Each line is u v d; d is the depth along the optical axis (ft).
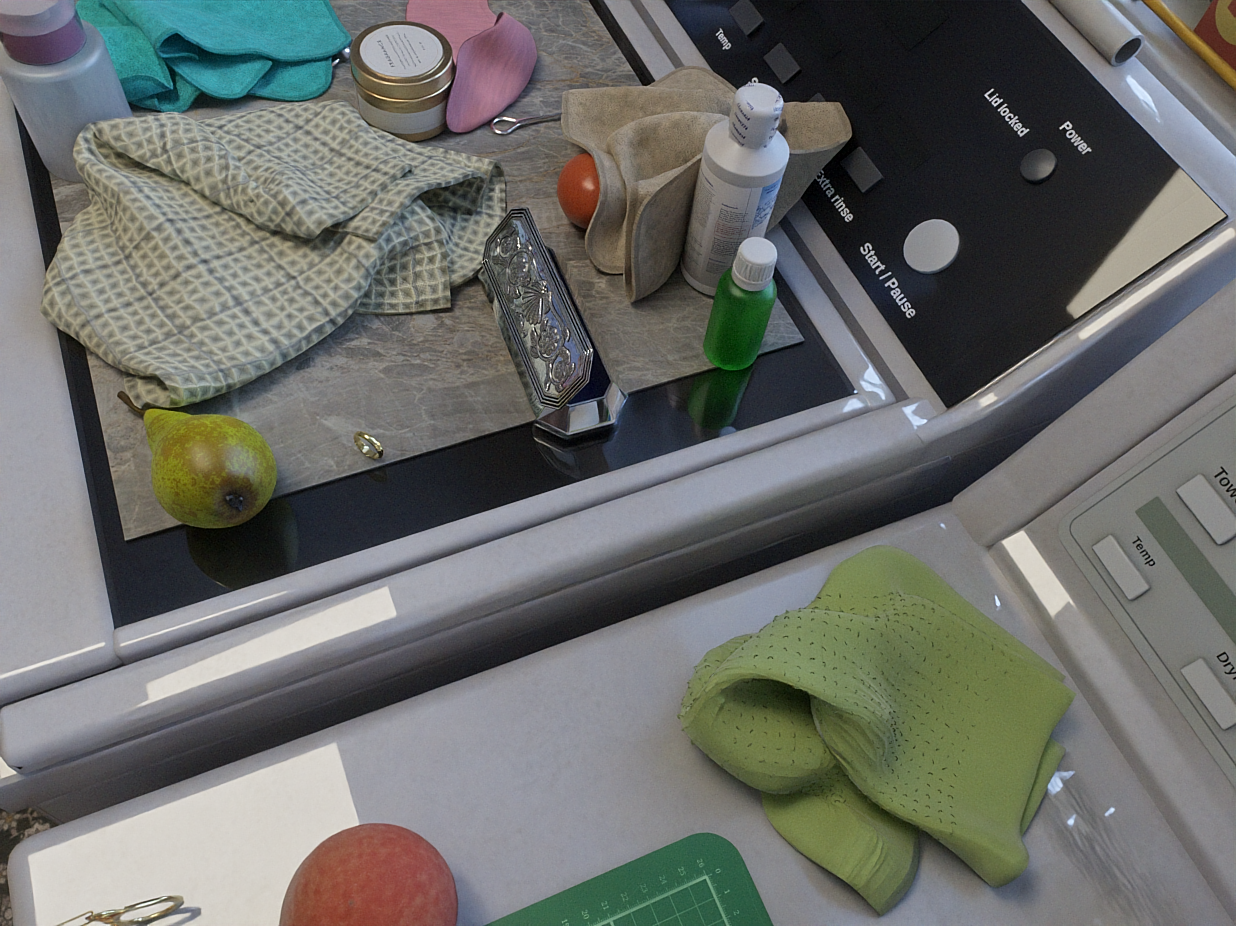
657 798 1.671
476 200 2.114
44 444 1.767
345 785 1.635
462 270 2.035
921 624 1.739
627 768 1.692
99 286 1.864
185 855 1.559
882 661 1.679
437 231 1.984
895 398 2.061
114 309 1.839
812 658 1.579
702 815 1.663
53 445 1.768
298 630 1.628
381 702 1.877
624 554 1.767
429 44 2.181
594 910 1.561
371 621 1.645
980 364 1.942
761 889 1.612
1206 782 1.695
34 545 1.668
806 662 1.573
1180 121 1.900
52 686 1.585
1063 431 1.878
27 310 1.913
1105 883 1.665
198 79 2.204
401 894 1.370
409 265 1.987
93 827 1.570
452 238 2.077
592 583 1.824
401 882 1.379
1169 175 1.825
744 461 1.853
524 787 1.660
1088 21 1.970
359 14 2.460
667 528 1.778
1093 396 1.842
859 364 2.034
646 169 2.104
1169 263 1.808
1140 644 1.770
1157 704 1.754
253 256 1.917
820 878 1.629
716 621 1.847
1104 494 1.820
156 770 1.719
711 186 1.864
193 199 1.977
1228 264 1.789
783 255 2.172
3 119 2.167
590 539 1.749
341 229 1.931
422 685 1.890
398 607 1.661
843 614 1.680
